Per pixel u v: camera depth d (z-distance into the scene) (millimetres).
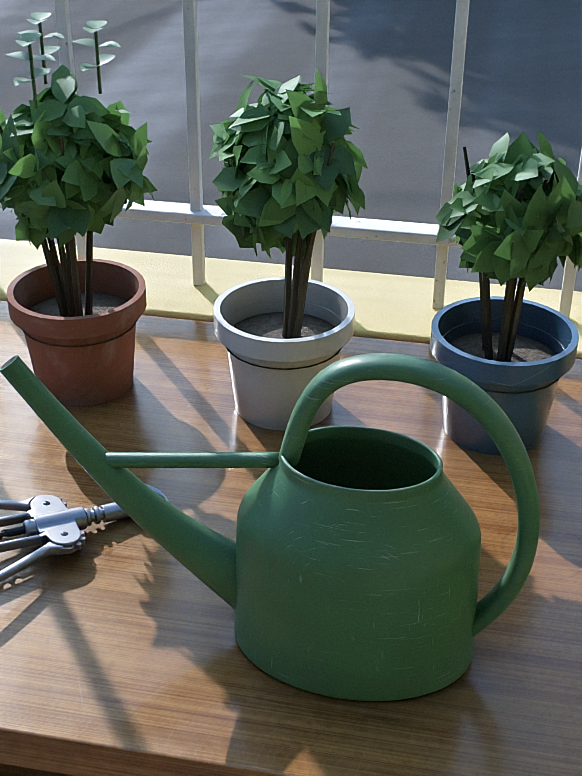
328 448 823
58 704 808
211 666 840
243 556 803
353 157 1031
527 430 1056
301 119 957
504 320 1025
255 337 1037
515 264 936
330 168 961
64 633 868
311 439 806
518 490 754
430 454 785
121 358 1124
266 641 815
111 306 1148
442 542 760
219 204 1043
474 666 842
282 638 803
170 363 1204
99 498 1008
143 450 1071
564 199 943
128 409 1129
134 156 1027
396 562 752
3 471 1041
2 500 970
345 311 1098
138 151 1043
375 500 748
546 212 942
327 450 826
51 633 868
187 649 854
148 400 1143
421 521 754
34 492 1015
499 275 960
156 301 1322
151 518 824
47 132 992
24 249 1437
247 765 765
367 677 797
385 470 842
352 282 1366
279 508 771
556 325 1079
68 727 791
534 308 1094
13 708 805
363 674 796
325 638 786
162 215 1308
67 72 1035
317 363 1064
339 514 752
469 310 1102
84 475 1037
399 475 841
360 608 767
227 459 794
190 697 815
